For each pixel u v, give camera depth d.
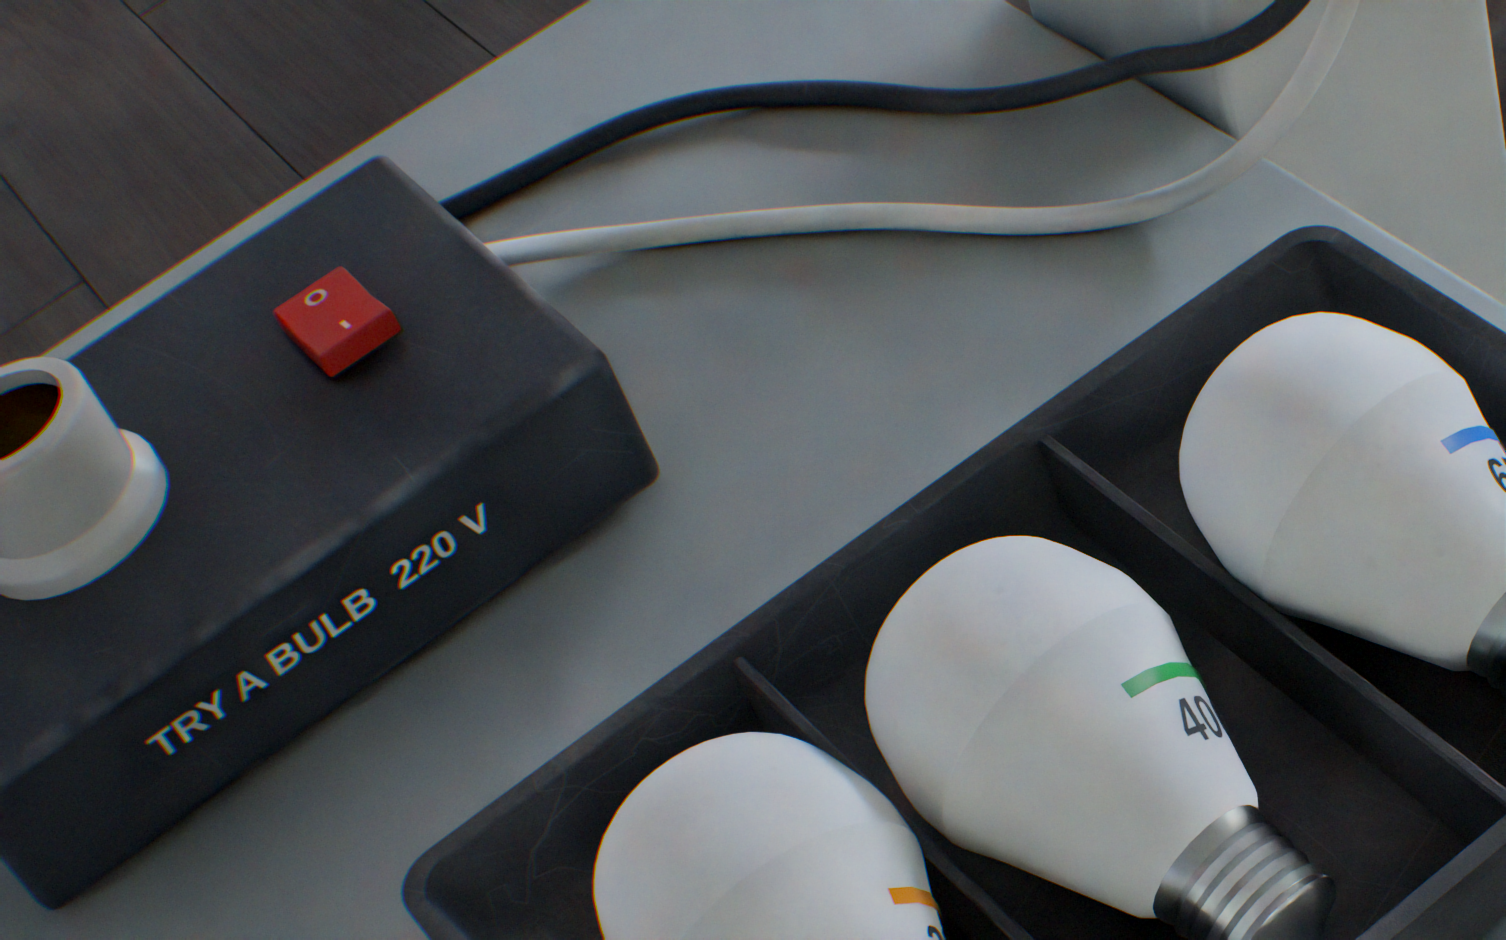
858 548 0.530
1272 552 0.494
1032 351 0.603
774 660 0.527
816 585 0.525
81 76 2.149
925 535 0.537
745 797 0.450
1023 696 0.460
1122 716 0.463
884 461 0.589
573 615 0.576
